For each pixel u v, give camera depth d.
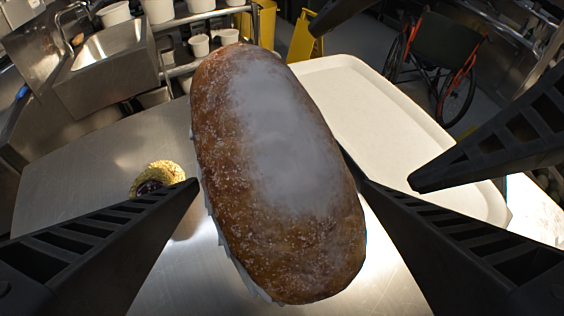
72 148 0.292
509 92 1.681
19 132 0.288
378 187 0.087
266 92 0.082
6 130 0.268
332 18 0.091
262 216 0.075
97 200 0.240
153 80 0.627
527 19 1.367
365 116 0.339
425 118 0.328
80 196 0.241
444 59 1.222
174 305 0.178
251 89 0.082
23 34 0.299
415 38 1.240
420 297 0.181
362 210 0.088
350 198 0.081
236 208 0.077
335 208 0.076
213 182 0.082
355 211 0.082
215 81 0.088
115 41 0.735
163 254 0.209
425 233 0.050
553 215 0.251
